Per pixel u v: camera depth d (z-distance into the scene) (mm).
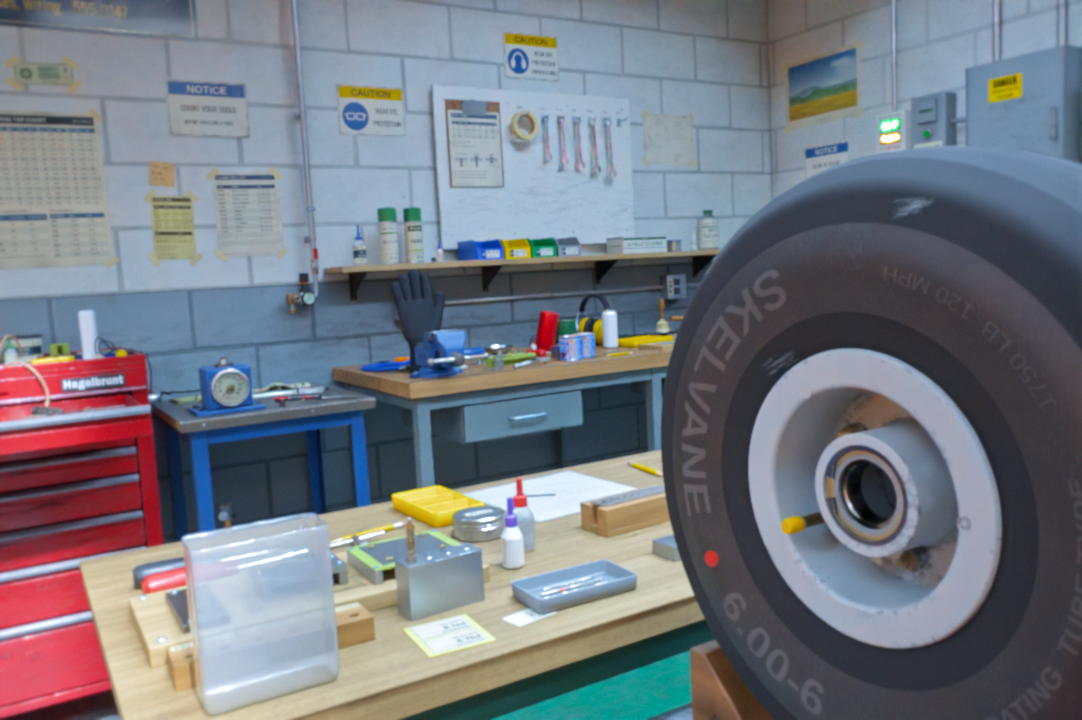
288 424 2534
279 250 3010
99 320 2738
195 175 2857
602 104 3626
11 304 2615
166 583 914
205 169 2872
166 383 2851
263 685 713
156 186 2800
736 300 618
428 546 943
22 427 1884
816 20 3876
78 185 2685
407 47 3207
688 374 671
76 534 2298
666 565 946
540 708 2421
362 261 3038
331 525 1170
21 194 2609
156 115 2788
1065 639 443
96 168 2707
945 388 499
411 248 3138
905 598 564
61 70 2644
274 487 3050
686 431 677
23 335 2550
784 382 598
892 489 628
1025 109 3037
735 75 4033
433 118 3252
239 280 2950
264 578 852
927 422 507
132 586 970
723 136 4017
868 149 3712
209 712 673
